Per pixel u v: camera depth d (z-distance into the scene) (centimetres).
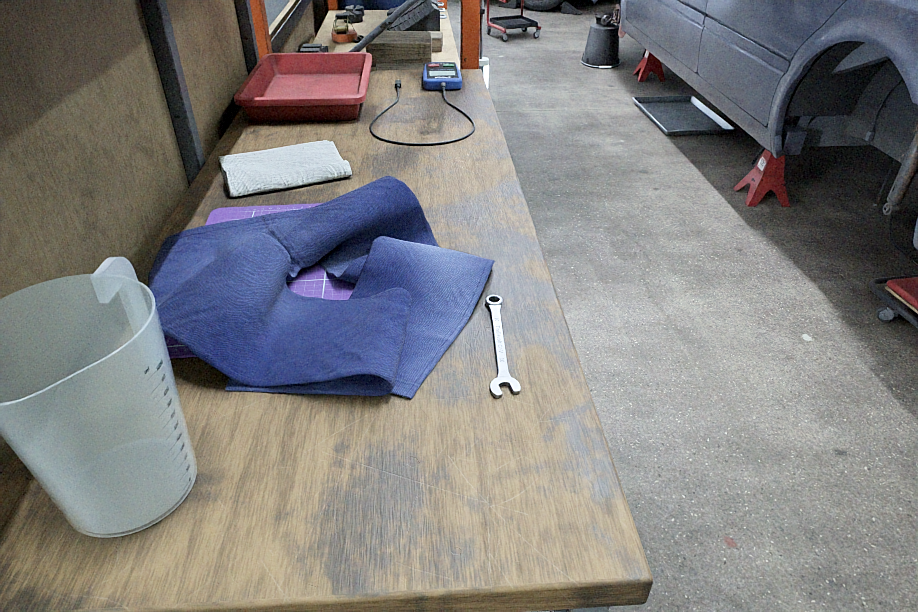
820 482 157.5
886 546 143.0
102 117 69.0
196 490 45.8
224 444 49.3
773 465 161.9
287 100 104.5
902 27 165.2
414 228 73.6
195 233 75.3
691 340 203.4
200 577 40.3
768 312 215.9
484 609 40.8
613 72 452.1
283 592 39.5
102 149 68.8
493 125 107.3
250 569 40.7
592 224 266.7
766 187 278.6
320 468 47.4
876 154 330.1
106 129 69.8
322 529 43.2
